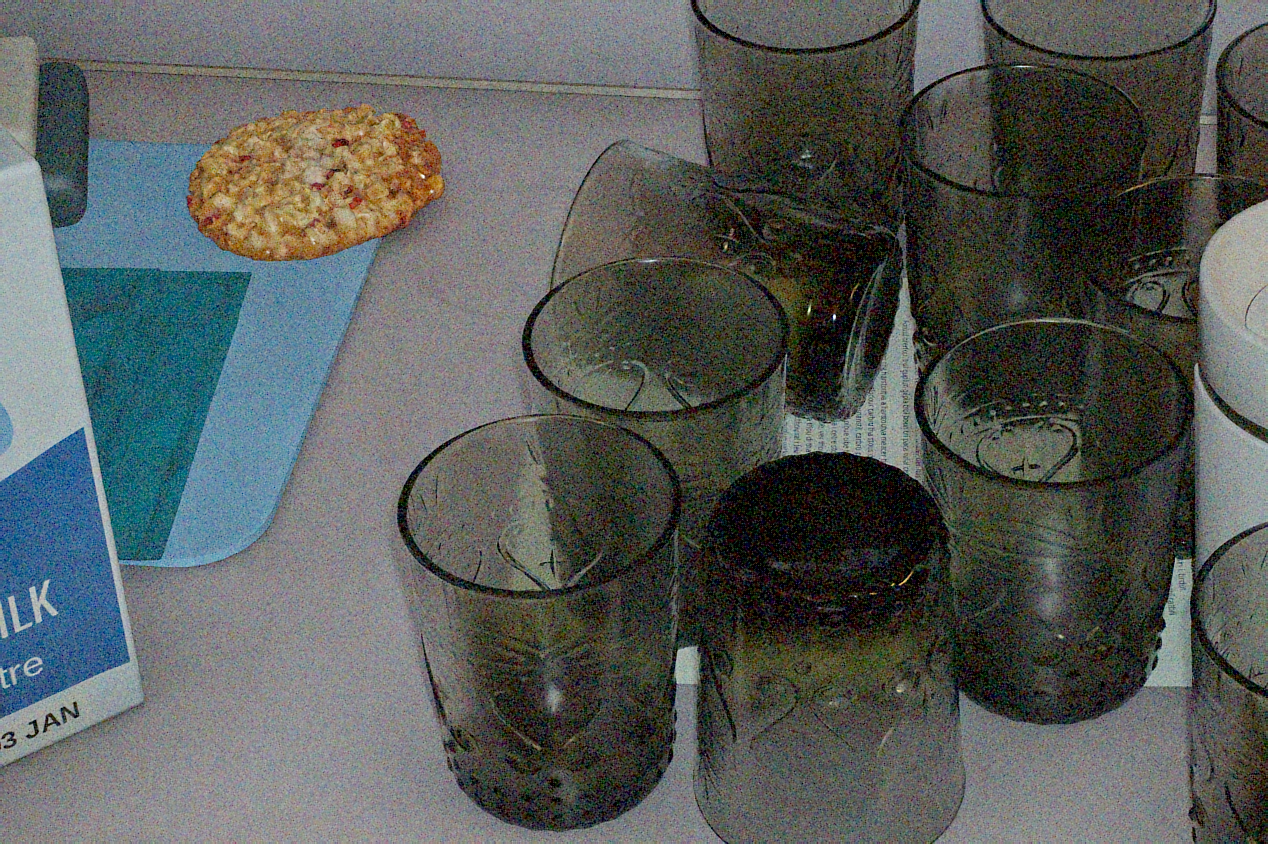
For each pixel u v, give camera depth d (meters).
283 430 1.086
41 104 1.207
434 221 1.186
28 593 0.938
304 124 1.199
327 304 1.141
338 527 1.051
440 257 1.167
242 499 1.058
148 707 0.988
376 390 1.107
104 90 1.268
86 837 0.946
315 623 1.015
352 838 0.940
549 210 1.187
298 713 0.983
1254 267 0.909
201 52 1.269
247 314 1.139
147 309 1.142
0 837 0.947
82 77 1.230
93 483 0.931
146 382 1.105
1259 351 0.859
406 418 1.094
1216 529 0.915
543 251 1.167
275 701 0.987
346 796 0.954
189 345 1.122
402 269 1.163
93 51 1.278
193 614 1.021
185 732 0.979
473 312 1.140
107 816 0.952
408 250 1.172
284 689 0.991
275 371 1.112
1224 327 0.869
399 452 1.080
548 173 1.207
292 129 1.193
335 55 1.260
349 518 1.054
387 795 0.953
